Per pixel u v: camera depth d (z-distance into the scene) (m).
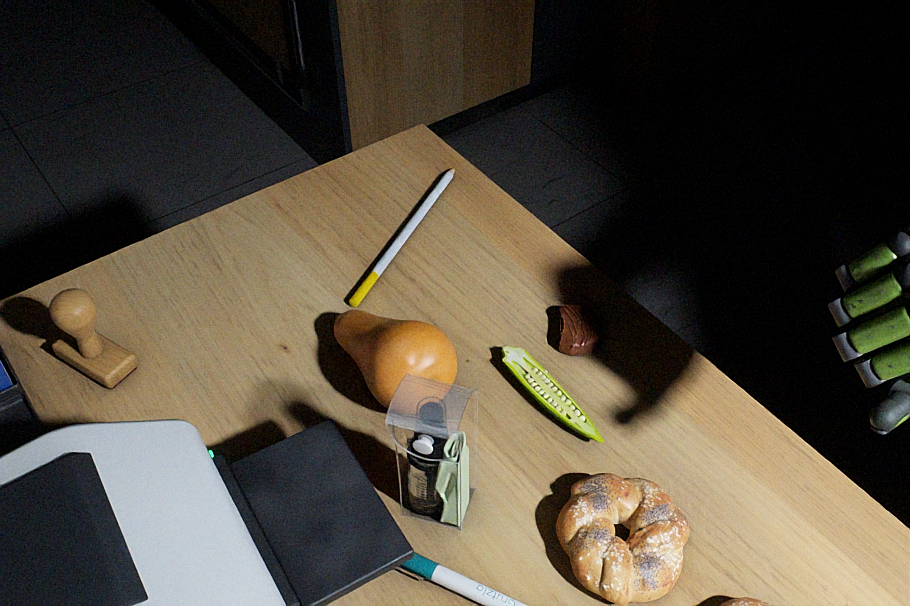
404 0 1.980
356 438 0.636
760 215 2.273
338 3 1.869
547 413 0.663
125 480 0.462
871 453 1.778
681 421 0.665
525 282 0.756
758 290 2.083
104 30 2.696
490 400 0.668
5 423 0.620
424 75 2.160
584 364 0.698
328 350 0.691
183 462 0.493
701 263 2.134
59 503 0.439
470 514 0.600
